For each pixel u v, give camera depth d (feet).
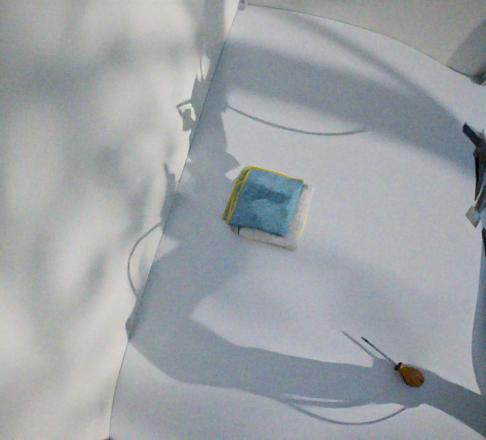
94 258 1.304
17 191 0.787
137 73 1.331
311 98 2.516
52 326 1.059
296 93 2.535
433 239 2.092
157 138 1.711
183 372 1.827
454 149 2.353
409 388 1.732
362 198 2.205
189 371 1.829
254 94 2.535
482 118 2.513
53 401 0.999
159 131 1.718
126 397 1.769
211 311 1.949
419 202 2.190
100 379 1.548
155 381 1.808
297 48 2.715
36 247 0.920
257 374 1.819
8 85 0.604
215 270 2.038
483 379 1.715
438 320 1.892
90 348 1.398
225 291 1.990
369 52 2.714
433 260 2.039
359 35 2.802
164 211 2.079
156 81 1.542
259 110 2.479
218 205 2.199
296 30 2.803
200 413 1.742
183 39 1.759
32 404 0.870
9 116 0.662
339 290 1.985
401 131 2.402
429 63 2.731
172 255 2.076
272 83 2.573
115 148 1.292
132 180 1.512
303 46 2.725
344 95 2.525
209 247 2.093
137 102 1.395
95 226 1.261
